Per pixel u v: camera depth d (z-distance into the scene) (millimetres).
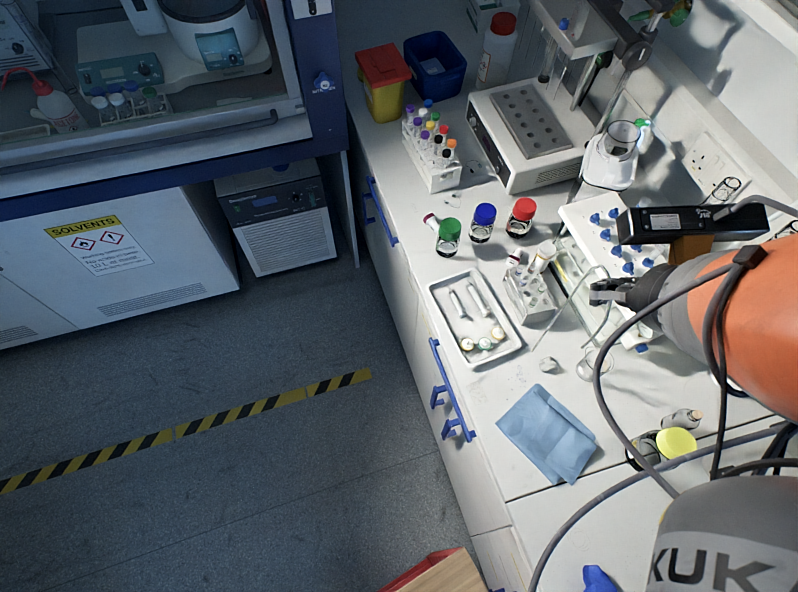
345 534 1682
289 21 1108
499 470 929
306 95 1275
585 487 915
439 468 1784
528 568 995
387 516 1708
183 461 1806
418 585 896
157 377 1966
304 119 1368
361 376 1960
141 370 1982
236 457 1810
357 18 1646
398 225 1222
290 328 2070
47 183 1271
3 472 1799
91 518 1719
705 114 1036
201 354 2014
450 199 1263
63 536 1694
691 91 1066
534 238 1199
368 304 2126
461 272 1130
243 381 1954
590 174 1049
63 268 1641
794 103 914
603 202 1012
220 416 1885
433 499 1733
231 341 2042
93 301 1832
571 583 841
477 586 896
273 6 1112
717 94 1053
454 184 1274
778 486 235
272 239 1928
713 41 1033
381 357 2001
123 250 1648
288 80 1273
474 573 905
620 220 470
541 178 1229
